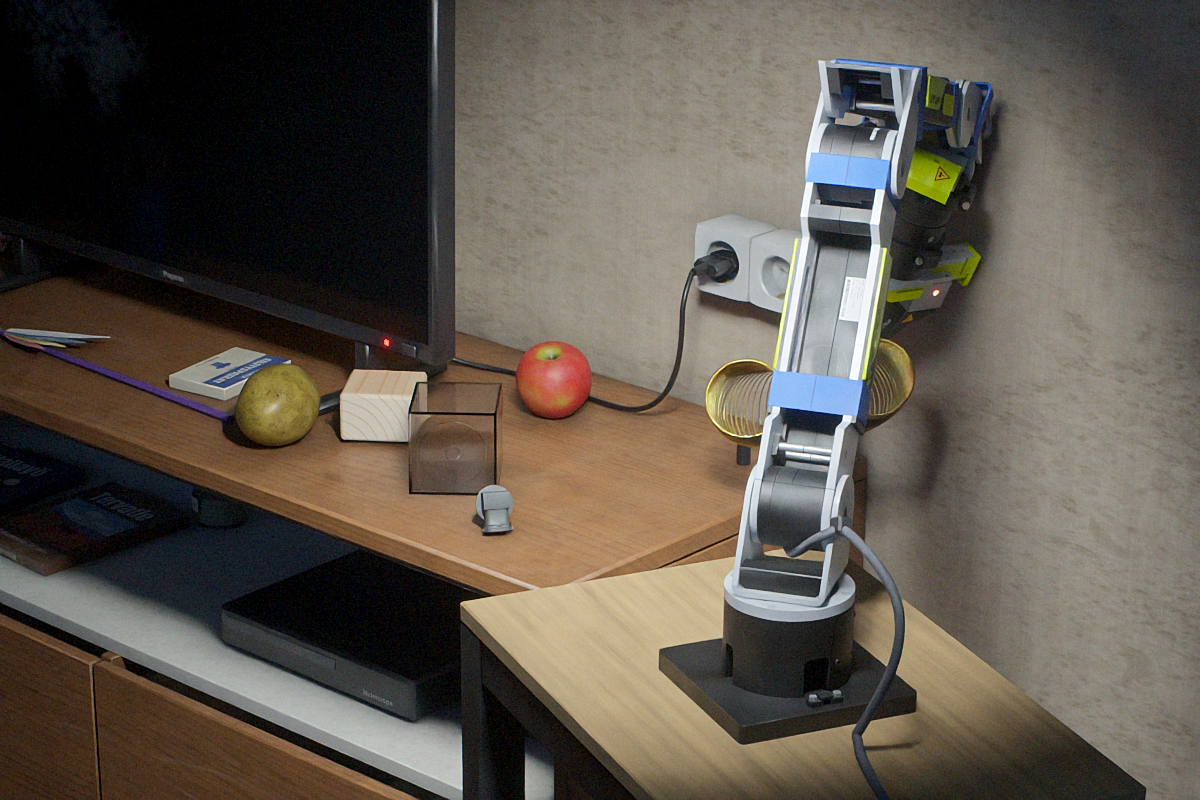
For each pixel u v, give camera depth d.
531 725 2.356
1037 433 2.720
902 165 2.313
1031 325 2.688
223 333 3.124
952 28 2.641
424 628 2.949
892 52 2.691
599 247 2.986
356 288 2.910
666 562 2.662
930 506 2.824
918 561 2.853
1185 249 2.561
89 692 3.024
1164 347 2.605
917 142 2.538
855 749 2.213
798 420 2.312
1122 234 2.597
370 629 2.944
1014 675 2.821
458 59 3.029
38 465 3.394
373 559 3.095
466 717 2.479
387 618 2.968
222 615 2.993
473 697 2.457
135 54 3.014
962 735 2.256
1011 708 2.298
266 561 3.200
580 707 2.283
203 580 3.153
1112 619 2.730
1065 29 2.567
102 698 3.012
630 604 2.452
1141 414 2.642
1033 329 2.688
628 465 2.814
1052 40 2.579
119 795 3.044
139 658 3.003
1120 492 2.682
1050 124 2.608
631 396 2.977
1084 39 2.558
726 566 2.524
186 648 3.004
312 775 2.835
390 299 2.884
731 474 2.800
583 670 2.340
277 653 2.956
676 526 2.687
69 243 3.173
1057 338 2.674
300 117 2.888
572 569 2.599
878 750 2.231
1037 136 2.621
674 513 2.714
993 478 2.767
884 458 2.841
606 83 2.915
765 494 2.257
